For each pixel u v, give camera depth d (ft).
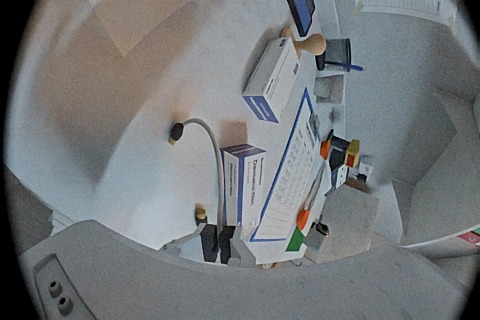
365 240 2.158
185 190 0.499
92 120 0.227
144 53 0.298
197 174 0.525
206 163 0.546
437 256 1.745
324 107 1.509
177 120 0.427
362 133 1.802
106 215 0.286
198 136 0.497
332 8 0.870
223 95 0.536
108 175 0.285
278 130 0.866
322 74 1.297
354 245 2.263
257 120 0.709
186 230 0.530
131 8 0.224
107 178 0.284
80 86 0.180
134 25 0.249
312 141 1.337
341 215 2.700
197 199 0.546
